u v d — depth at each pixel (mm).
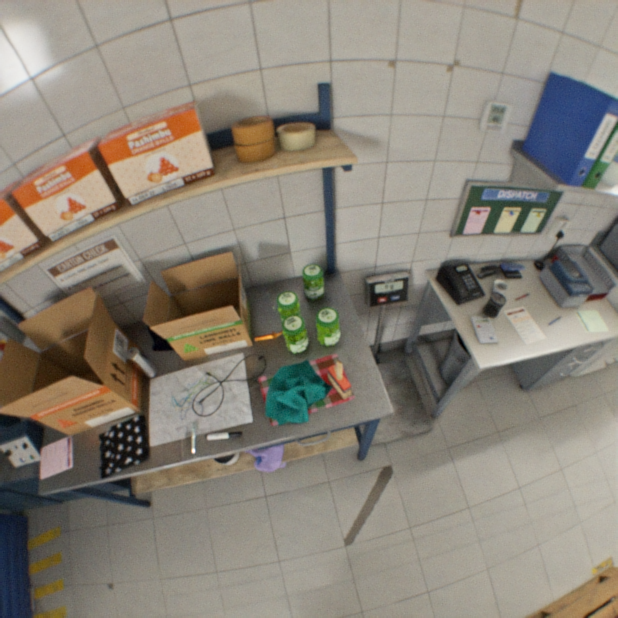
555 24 395
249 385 1089
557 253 1377
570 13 357
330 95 628
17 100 357
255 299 1256
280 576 1568
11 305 886
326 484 1769
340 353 1123
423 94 644
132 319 1238
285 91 596
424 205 1063
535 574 1461
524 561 1501
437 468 1769
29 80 335
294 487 1770
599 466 1679
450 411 1910
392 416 1833
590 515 1557
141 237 898
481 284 1378
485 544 1567
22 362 847
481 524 1616
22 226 502
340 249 1212
